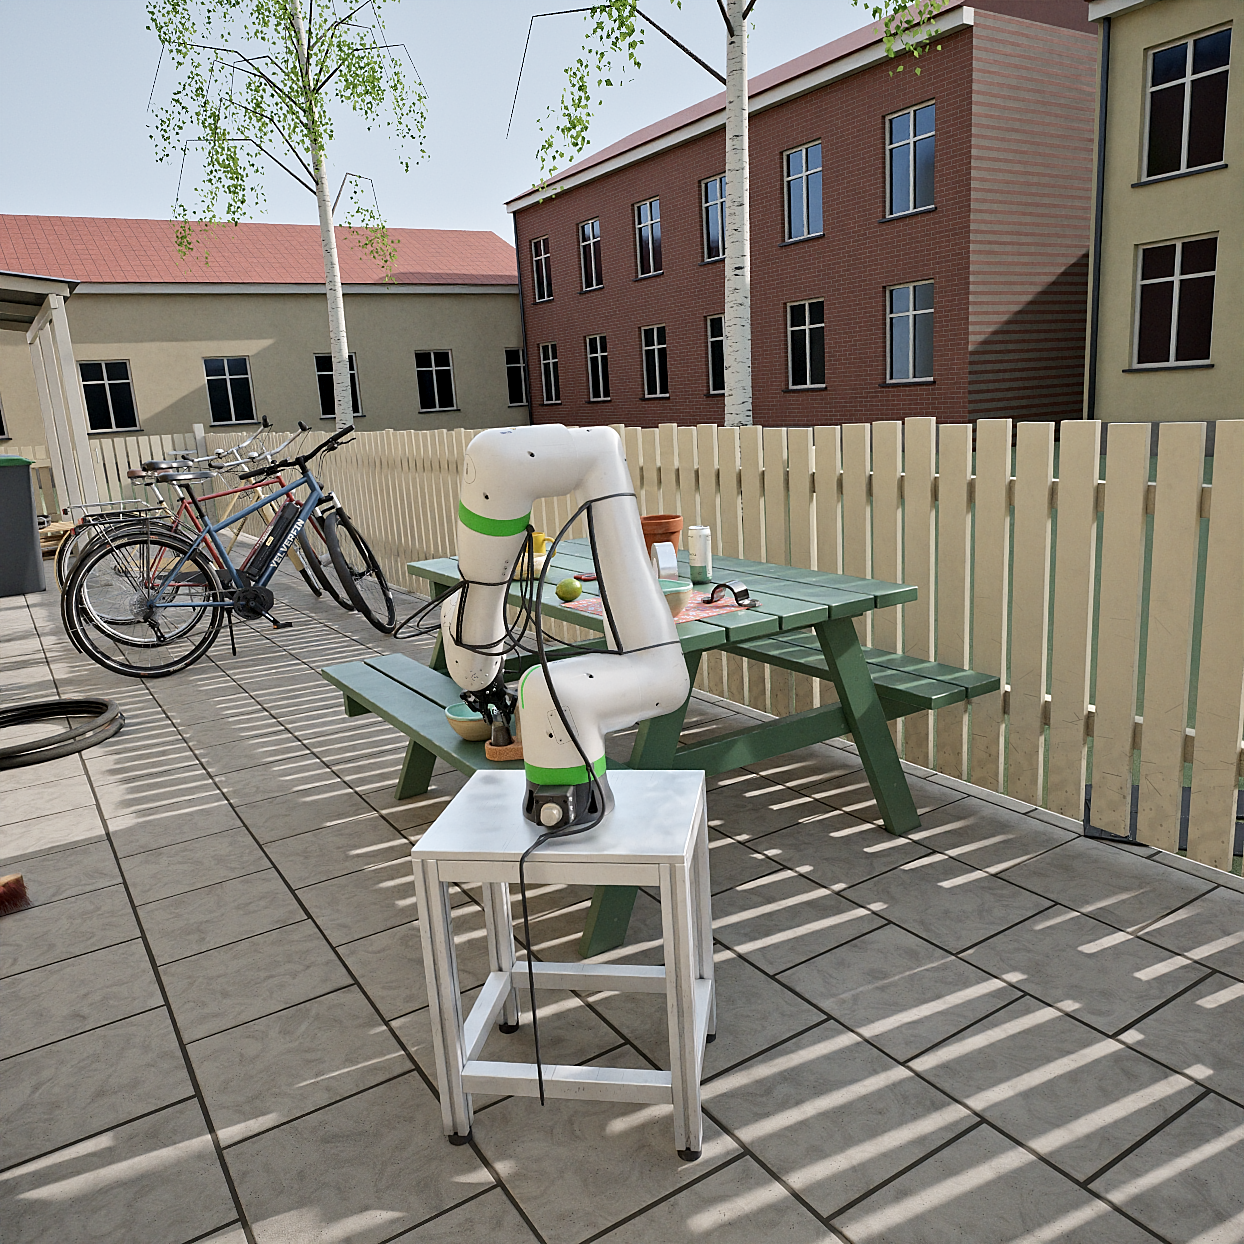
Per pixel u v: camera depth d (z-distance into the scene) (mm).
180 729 4094
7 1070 1964
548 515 4823
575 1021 2008
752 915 2369
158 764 3688
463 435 5519
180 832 3060
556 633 4965
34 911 2613
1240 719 2246
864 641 3184
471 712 2475
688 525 3875
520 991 2122
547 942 2306
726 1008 2020
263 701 4422
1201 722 2315
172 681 4870
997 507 2681
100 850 2965
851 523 3143
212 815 3177
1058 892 2385
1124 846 2596
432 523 6095
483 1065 1673
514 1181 1604
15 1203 1624
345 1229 1531
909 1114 1696
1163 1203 1484
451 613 1992
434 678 2970
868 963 2144
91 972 2303
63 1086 1907
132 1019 2108
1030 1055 1823
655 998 2068
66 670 5228
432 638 5440
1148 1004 1949
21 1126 1804
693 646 2070
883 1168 1584
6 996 2225
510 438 1651
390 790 3291
